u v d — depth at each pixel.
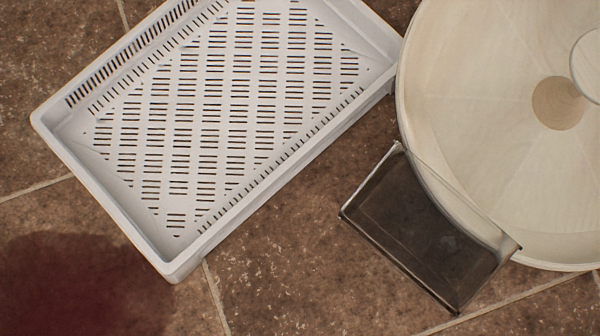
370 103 1.075
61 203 1.052
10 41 1.116
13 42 1.116
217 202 1.044
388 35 1.046
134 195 1.049
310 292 1.015
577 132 1.016
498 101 1.019
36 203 1.053
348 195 1.047
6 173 1.065
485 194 1.010
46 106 1.030
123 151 1.065
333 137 1.063
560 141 1.014
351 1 1.059
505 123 1.016
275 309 1.010
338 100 1.077
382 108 1.077
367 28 1.079
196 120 1.074
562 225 1.012
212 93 1.083
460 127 1.019
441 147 1.018
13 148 1.074
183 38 1.110
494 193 1.009
